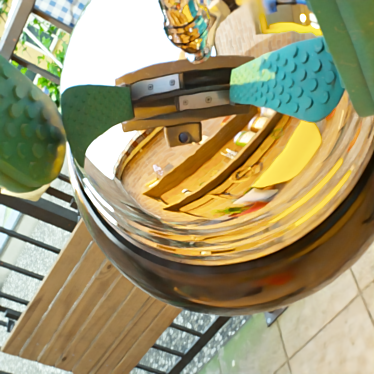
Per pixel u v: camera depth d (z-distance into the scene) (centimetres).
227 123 9.6
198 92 9.7
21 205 141.5
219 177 9.7
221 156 9.6
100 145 10.5
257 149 9.5
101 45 10.8
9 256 547.8
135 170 10.1
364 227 11.2
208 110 9.6
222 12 10.0
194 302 12.0
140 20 10.5
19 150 11.4
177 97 9.8
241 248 10.6
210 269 11.4
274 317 174.9
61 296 150.5
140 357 169.8
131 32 10.5
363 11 6.6
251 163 9.5
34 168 11.7
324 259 11.2
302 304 166.7
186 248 10.9
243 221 10.1
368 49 7.3
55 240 445.8
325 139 9.7
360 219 11.1
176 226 10.3
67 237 418.1
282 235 10.5
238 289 11.4
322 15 6.9
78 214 136.4
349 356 144.3
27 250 523.1
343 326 149.6
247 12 9.9
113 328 160.5
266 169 9.6
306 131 9.5
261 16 9.8
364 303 146.3
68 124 11.3
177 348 222.2
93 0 11.7
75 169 13.1
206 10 9.8
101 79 10.6
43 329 157.9
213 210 9.9
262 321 180.6
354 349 143.6
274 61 9.6
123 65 10.4
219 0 10.1
